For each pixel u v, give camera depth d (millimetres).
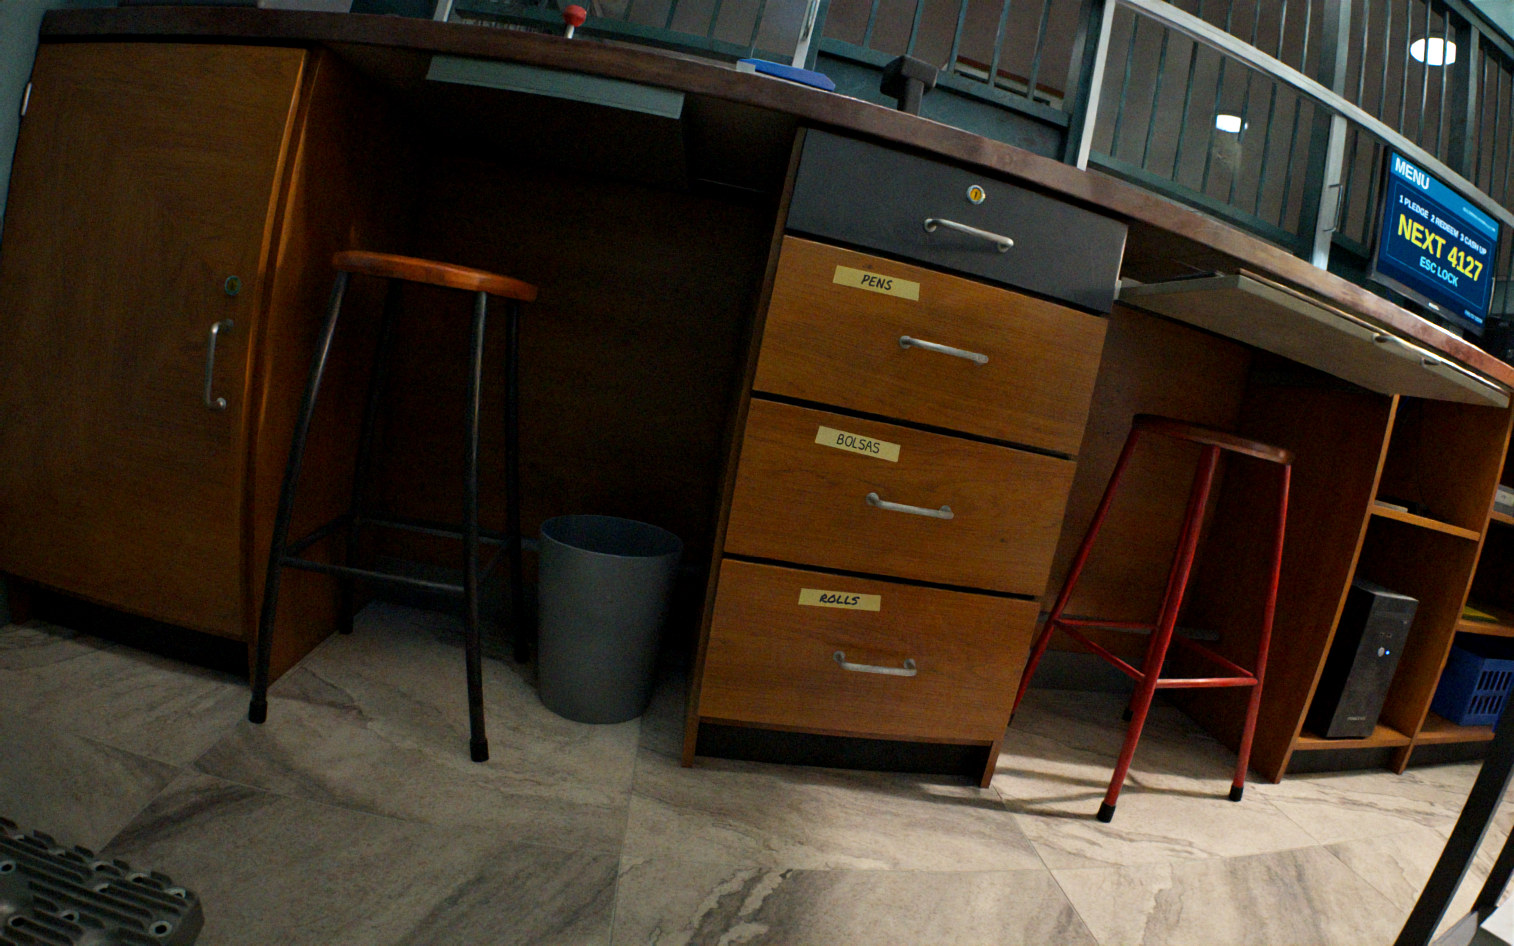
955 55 1226
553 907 699
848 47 1172
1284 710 1362
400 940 580
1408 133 3013
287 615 959
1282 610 1426
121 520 768
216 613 830
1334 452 1350
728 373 1392
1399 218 1258
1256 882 984
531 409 1322
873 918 807
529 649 1306
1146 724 1570
